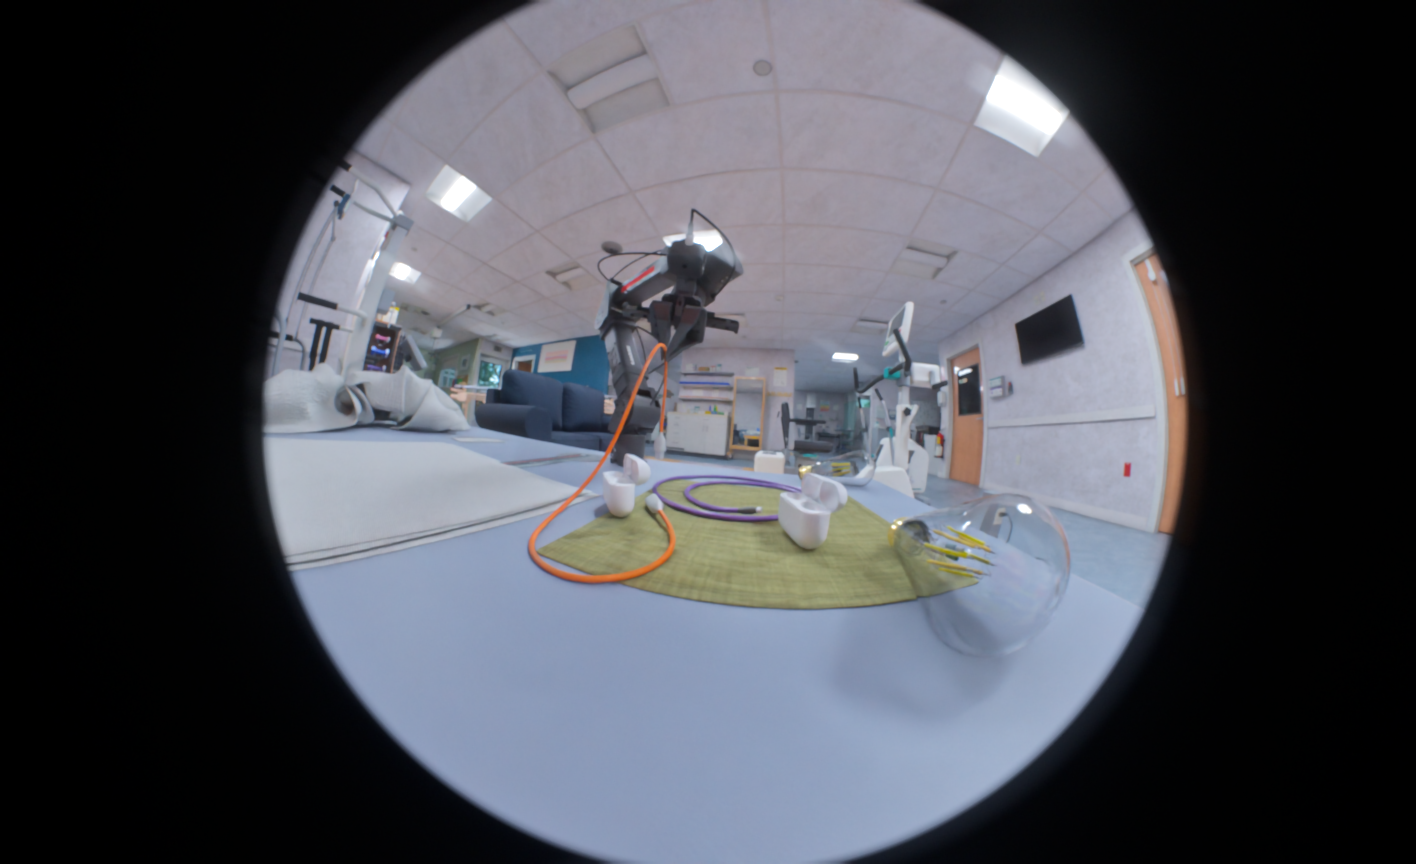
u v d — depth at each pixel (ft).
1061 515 2.879
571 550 0.394
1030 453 5.020
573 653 0.172
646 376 1.580
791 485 1.252
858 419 31.472
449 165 1.940
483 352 15.583
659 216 5.899
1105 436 1.923
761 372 17.756
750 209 5.551
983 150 1.611
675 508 0.754
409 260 4.276
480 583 0.217
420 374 15.691
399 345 3.489
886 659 0.176
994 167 1.801
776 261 7.896
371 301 1.492
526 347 18.243
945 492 7.486
